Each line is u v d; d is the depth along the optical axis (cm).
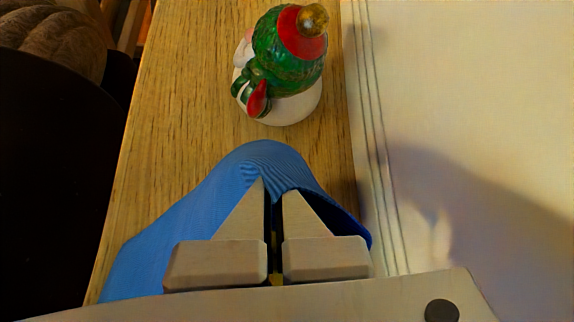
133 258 15.5
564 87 12.3
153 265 14.9
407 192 20.9
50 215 19.0
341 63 32.5
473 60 16.6
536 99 13.4
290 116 24.5
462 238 16.5
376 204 24.4
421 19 20.8
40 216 18.6
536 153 13.2
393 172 22.5
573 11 12.1
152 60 22.2
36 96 19.5
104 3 44.4
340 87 31.3
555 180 12.4
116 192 17.9
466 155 16.6
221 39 26.3
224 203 11.5
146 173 19.2
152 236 15.7
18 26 24.4
